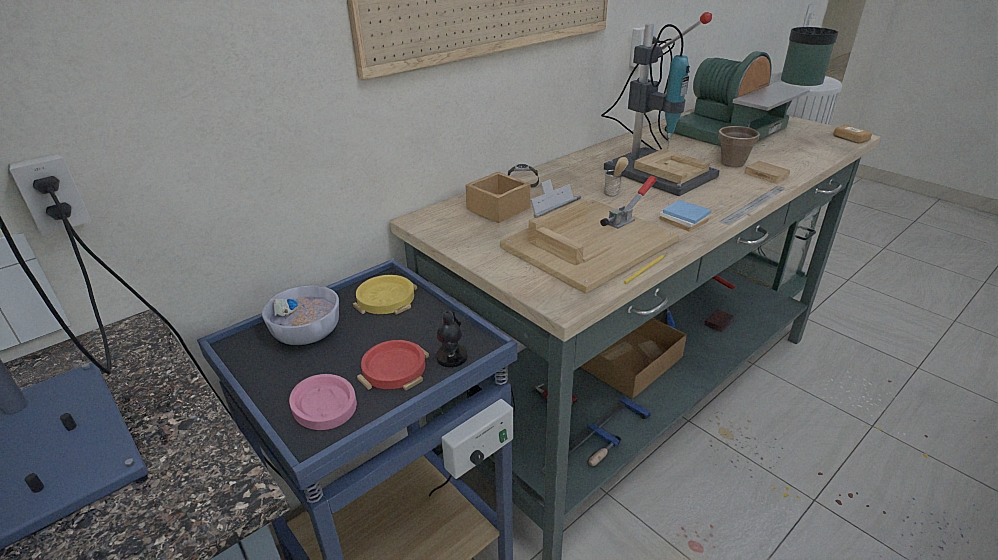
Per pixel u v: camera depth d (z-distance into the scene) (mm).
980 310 2632
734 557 1667
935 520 1756
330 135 1329
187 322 1278
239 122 1185
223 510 800
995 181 3358
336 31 1244
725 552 1680
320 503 1017
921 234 3222
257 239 1311
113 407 936
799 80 2265
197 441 903
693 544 1701
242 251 1298
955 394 2195
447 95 1500
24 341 1079
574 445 1742
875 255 3045
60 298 1096
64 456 854
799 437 2031
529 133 1754
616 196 1620
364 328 1267
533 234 1351
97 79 1002
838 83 2292
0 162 960
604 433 1770
